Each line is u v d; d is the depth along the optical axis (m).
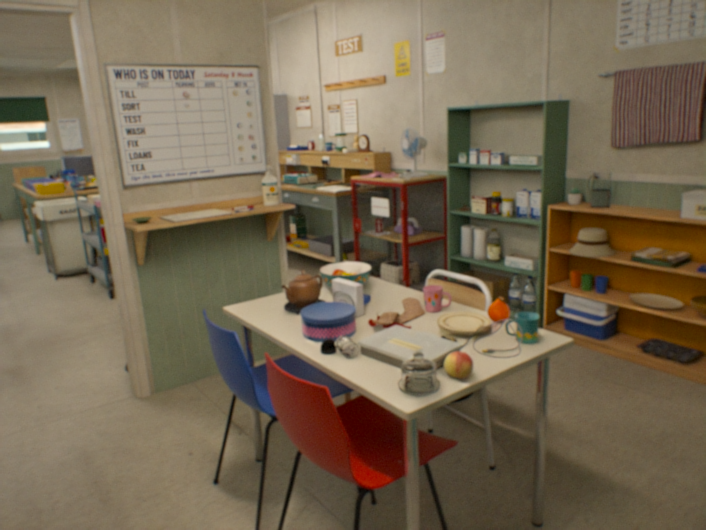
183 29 3.024
